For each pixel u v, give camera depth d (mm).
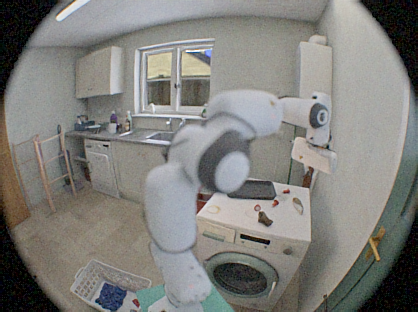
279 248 827
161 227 359
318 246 1138
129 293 1163
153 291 662
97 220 2009
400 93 389
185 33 2069
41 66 1770
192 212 383
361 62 694
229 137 330
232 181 320
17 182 1512
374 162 610
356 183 775
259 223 903
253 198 1116
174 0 1390
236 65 2032
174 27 2077
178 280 384
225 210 1014
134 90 2555
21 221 1523
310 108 515
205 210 1011
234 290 1032
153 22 1989
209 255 1041
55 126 2329
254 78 2019
